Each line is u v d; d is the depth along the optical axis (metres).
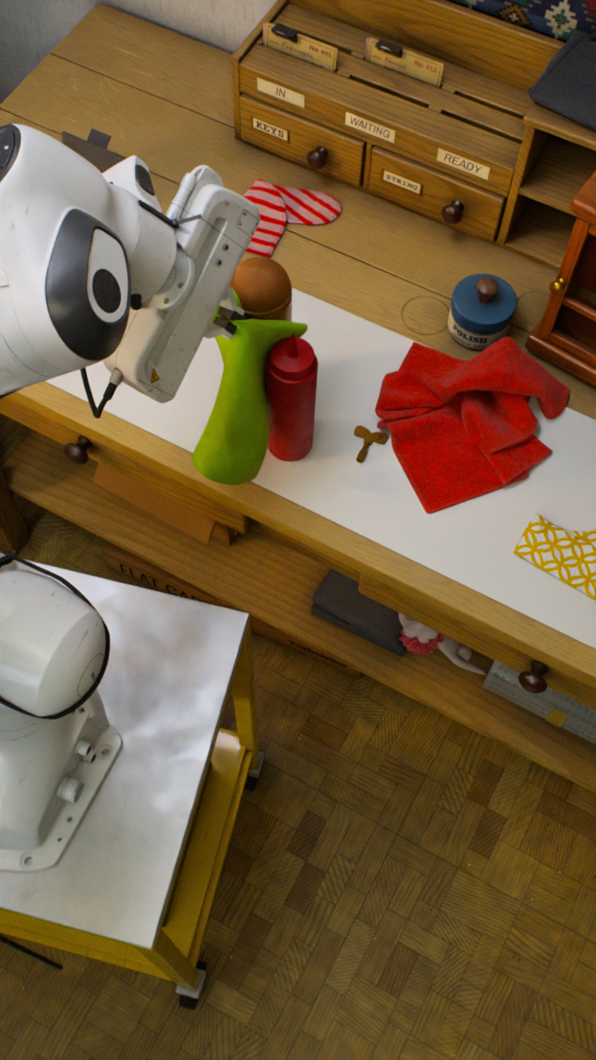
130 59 1.576
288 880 1.768
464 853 1.788
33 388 1.310
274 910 1.747
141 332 0.934
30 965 1.708
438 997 1.687
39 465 1.909
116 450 1.298
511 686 1.723
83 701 0.854
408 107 1.347
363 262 1.404
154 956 1.144
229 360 1.062
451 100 1.353
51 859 1.093
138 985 1.695
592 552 1.203
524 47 1.313
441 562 1.202
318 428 1.283
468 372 1.250
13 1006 1.681
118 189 0.856
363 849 1.791
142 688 1.185
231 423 1.104
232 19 1.540
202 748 1.154
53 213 0.776
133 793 1.132
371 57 1.386
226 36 1.571
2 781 1.043
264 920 1.740
